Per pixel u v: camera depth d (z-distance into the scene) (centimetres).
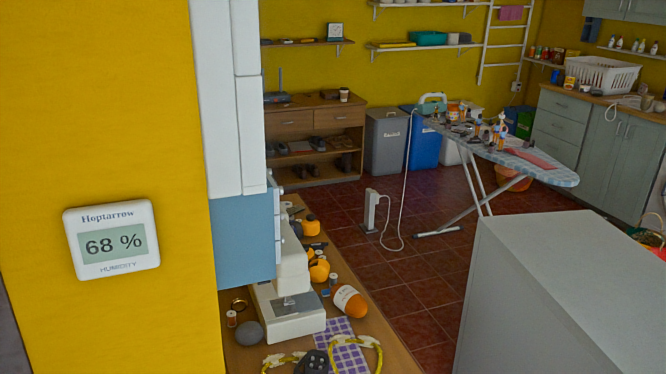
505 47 481.0
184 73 56.1
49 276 60.3
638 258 166.6
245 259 104.0
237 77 60.6
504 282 174.4
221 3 56.3
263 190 68.3
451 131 293.8
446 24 446.9
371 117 424.7
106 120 55.2
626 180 351.7
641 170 340.0
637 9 356.5
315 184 424.3
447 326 263.0
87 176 57.0
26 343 62.8
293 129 387.6
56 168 55.4
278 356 139.0
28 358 63.6
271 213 101.6
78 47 51.3
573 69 408.4
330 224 362.6
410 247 335.3
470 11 450.4
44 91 51.8
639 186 343.0
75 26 50.4
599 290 149.7
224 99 61.0
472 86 486.0
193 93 57.4
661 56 371.2
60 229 58.4
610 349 126.9
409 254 327.2
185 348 72.2
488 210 298.0
